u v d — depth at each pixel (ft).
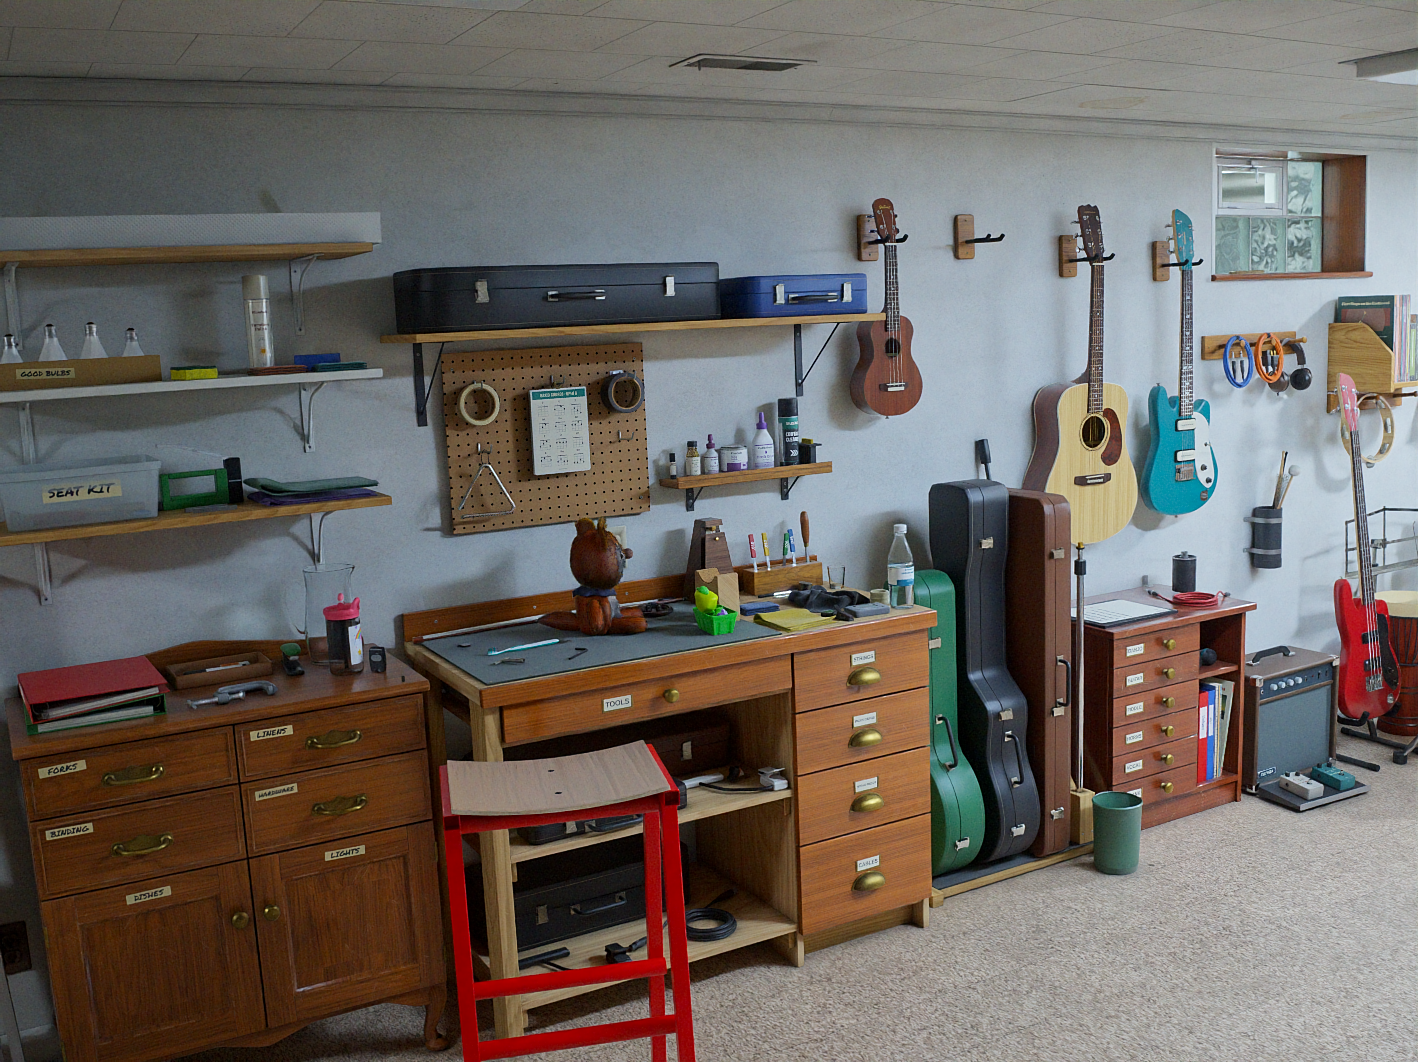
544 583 11.536
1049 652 12.481
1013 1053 9.724
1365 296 15.667
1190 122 14.362
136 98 9.512
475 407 10.979
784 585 12.303
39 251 8.585
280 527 10.410
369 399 10.629
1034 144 13.555
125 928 8.831
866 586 13.178
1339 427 16.380
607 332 10.512
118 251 8.815
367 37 8.526
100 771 8.632
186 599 10.132
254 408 10.211
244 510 9.461
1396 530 17.179
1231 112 13.657
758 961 11.325
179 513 9.456
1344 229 16.472
